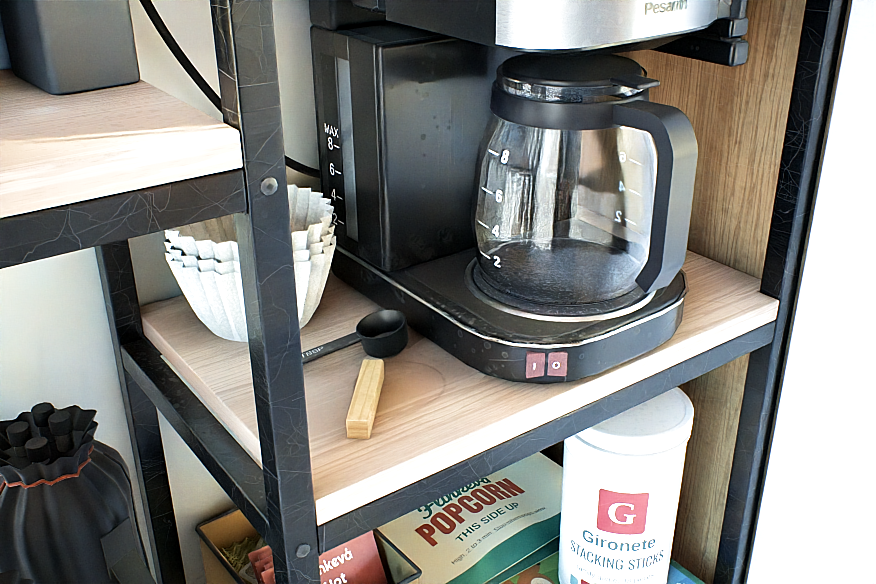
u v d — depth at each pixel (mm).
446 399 609
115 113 436
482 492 953
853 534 759
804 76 666
